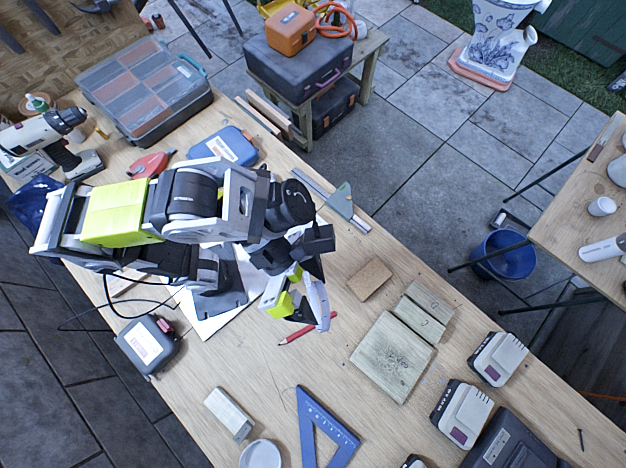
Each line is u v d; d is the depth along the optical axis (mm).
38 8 714
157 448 863
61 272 1187
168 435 945
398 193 1772
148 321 620
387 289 698
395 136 1933
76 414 733
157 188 277
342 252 730
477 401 548
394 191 1778
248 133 812
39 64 806
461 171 1842
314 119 1722
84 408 767
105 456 705
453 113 2018
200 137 851
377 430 591
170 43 2220
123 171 803
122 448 764
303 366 632
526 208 1754
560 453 582
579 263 879
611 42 2064
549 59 2249
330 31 1419
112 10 846
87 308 1138
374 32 1632
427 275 713
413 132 1949
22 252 1078
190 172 279
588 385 1082
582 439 587
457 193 1782
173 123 837
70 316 1017
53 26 758
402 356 623
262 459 566
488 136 1952
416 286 662
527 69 2199
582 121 2022
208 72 2114
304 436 576
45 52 798
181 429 1022
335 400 609
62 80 871
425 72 2160
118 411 854
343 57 1416
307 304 363
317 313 464
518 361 592
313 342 650
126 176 798
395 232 1677
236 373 624
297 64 1332
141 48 899
